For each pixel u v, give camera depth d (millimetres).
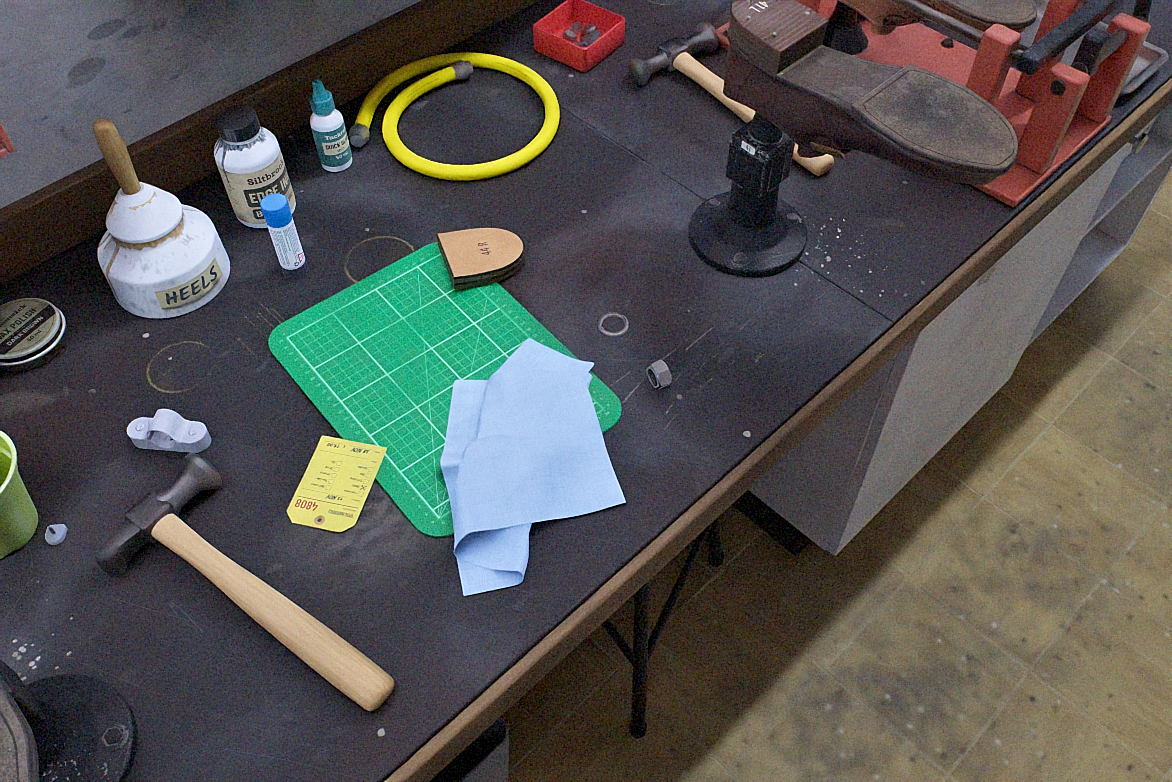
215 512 875
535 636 805
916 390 1439
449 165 1127
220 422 933
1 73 938
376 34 1194
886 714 1656
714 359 978
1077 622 1756
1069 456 1967
